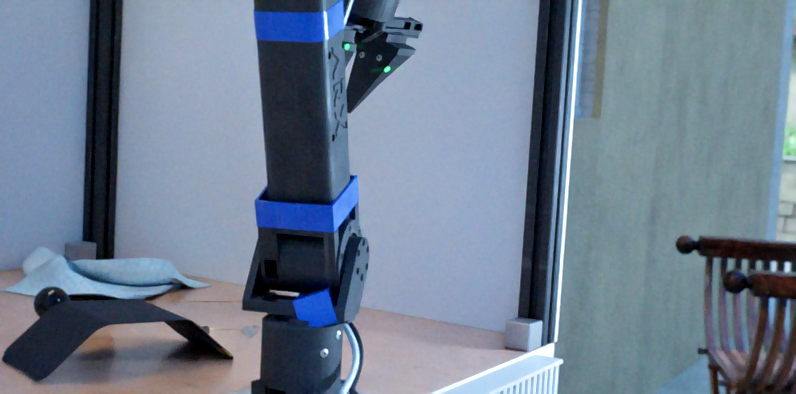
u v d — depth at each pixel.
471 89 1.143
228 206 1.323
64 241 1.391
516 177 1.121
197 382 0.884
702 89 4.182
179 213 1.365
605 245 3.382
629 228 3.571
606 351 3.491
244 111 1.302
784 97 5.561
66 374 0.883
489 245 1.141
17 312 1.096
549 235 1.073
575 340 3.232
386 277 1.210
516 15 1.112
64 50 1.361
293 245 0.808
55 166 1.367
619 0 3.278
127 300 0.979
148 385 0.866
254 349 1.005
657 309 3.943
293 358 0.791
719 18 4.301
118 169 1.416
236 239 1.319
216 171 1.330
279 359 0.794
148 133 1.385
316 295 0.798
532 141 1.077
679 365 4.286
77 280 1.164
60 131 1.368
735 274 2.256
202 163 1.341
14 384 0.845
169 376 0.896
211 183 1.335
